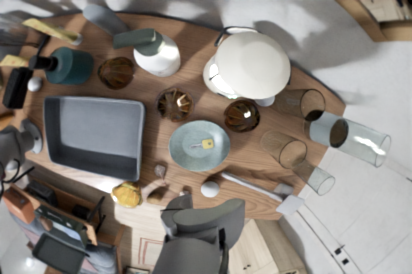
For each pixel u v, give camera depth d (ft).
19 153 0.707
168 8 0.669
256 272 3.538
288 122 1.126
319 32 0.454
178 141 1.060
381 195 1.993
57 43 0.667
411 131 0.525
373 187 2.305
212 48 0.874
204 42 0.853
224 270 0.313
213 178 1.254
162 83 0.940
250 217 1.509
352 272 1.519
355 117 1.382
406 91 0.306
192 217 0.553
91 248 3.514
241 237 5.303
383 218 1.657
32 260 3.552
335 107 1.109
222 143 1.081
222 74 0.516
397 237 0.977
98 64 0.824
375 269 0.970
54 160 0.935
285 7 0.393
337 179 3.619
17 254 2.908
